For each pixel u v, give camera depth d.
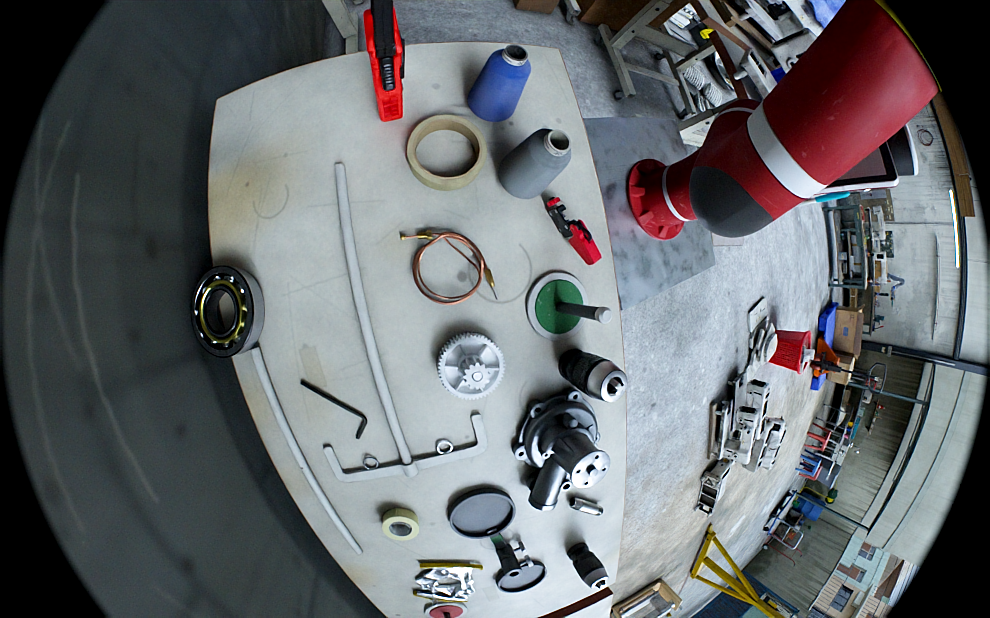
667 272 0.653
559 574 0.453
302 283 0.299
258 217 0.274
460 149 0.332
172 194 0.194
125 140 0.092
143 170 0.134
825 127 0.095
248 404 0.287
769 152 0.164
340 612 0.277
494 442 0.379
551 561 0.440
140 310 0.146
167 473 0.129
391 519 0.332
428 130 0.309
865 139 0.067
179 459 0.154
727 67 0.516
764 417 1.453
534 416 0.373
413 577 0.369
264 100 0.251
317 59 0.787
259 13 0.279
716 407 1.616
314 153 0.285
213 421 0.233
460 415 0.363
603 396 0.300
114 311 0.108
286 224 0.286
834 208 2.094
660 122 0.619
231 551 0.161
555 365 0.392
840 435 3.083
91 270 0.077
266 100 0.252
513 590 0.417
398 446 0.328
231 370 0.302
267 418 0.296
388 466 0.338
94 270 0.081
